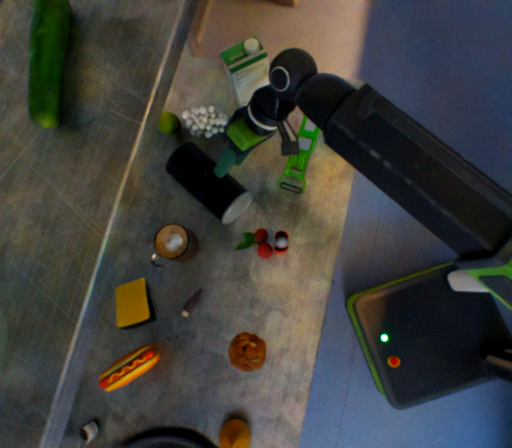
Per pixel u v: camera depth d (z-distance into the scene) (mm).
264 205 807
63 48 376
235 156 595
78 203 352
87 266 337
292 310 752
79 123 372
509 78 1748
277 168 823
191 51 1039
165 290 789
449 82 1776
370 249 1641
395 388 1262
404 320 1308
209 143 854
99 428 741
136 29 390
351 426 1492
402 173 393
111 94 376
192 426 723
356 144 413
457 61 1795
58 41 369
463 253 421
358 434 1482
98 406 751
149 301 776
